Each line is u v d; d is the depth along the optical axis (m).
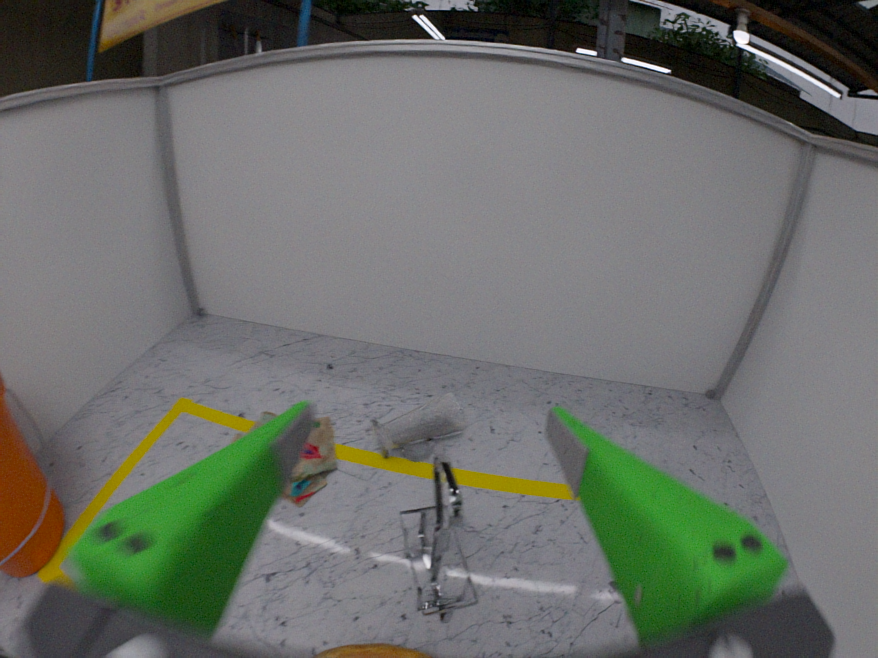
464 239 0.725
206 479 0.063
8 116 0.305
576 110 0.560
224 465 0.069
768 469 0.528
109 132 0.548
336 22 5.162
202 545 0.050
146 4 0.770
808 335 0.481
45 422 0.497
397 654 0.312
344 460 0.596
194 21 1.455
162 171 0.736
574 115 0.565
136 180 0.664
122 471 0.497
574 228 0.668
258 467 0.076
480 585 0.425
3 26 0.837
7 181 0.349
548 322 0.778
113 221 0.629
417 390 0.762
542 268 0.722
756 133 0.482
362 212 0.736
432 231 0.729
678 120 0.520
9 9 0.800
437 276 0.777
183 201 0.797
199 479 0.062
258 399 0.700
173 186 0.771
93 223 0.576
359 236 0.764
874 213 0.308
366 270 0.802
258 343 0.864
